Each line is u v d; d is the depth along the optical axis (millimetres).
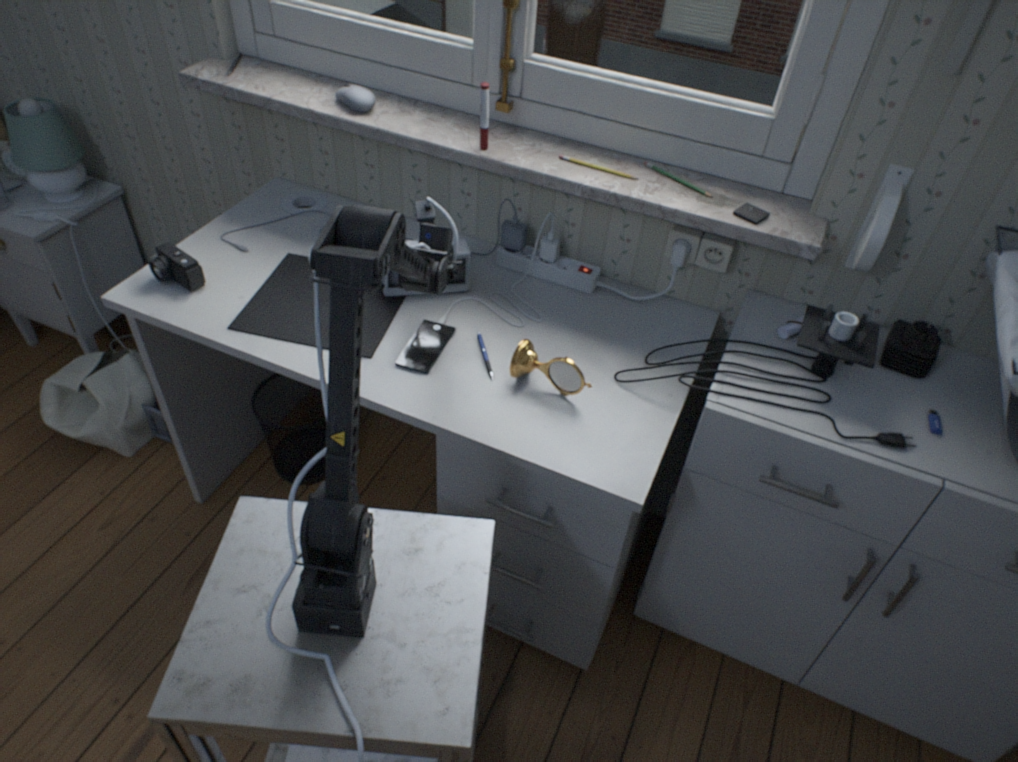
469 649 1063
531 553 1554
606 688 1804
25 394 2386
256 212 1867
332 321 896
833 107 1377
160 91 1989
